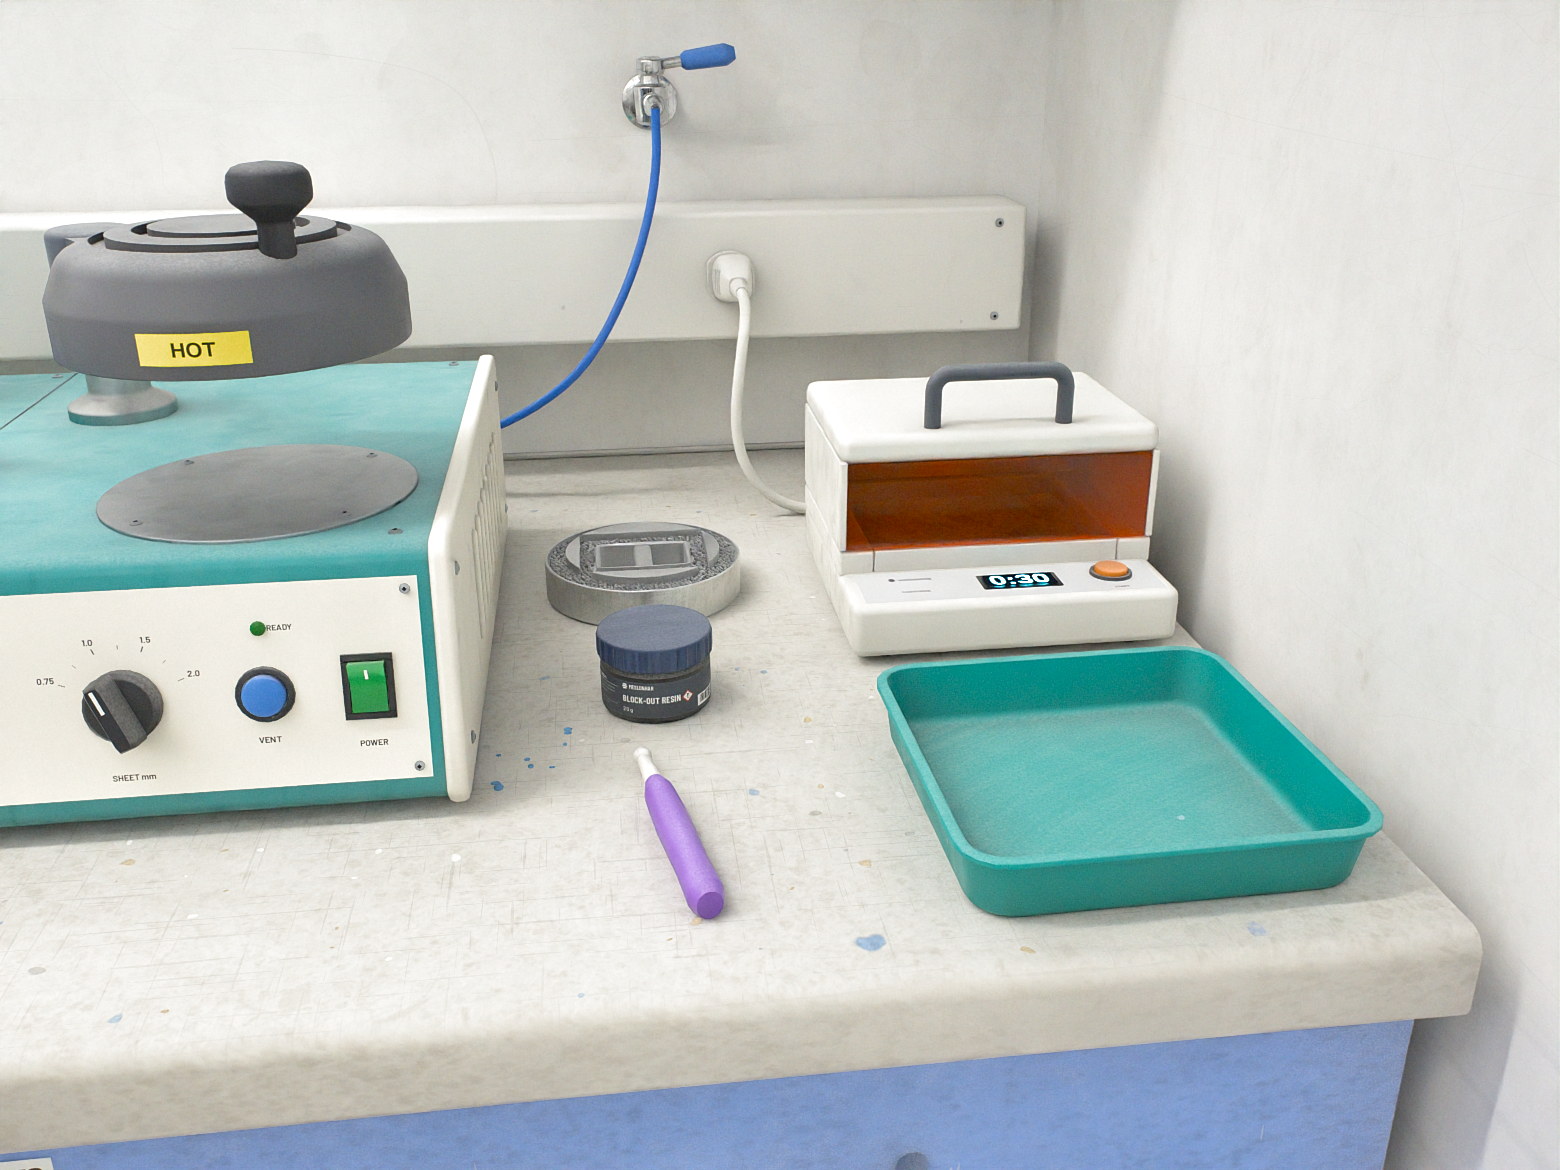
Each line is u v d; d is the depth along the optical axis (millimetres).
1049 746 625
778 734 641
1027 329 1051
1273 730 592
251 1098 458
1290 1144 562
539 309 925
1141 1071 537
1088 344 928
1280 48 654
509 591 800
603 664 655
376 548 547
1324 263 625
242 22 905
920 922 509
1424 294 551
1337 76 606
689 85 954
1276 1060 544
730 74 955
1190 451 776
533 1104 506
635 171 971
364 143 942
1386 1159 613
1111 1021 493
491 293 918
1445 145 533
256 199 508
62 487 613
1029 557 742
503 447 1033
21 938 503
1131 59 831
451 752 564
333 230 568
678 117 961
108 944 500
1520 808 509
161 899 525
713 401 1041
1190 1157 558
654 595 742
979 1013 484
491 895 526
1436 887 529
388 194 956
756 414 1049
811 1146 530
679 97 956
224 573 540
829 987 478
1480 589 525
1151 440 726
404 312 577
